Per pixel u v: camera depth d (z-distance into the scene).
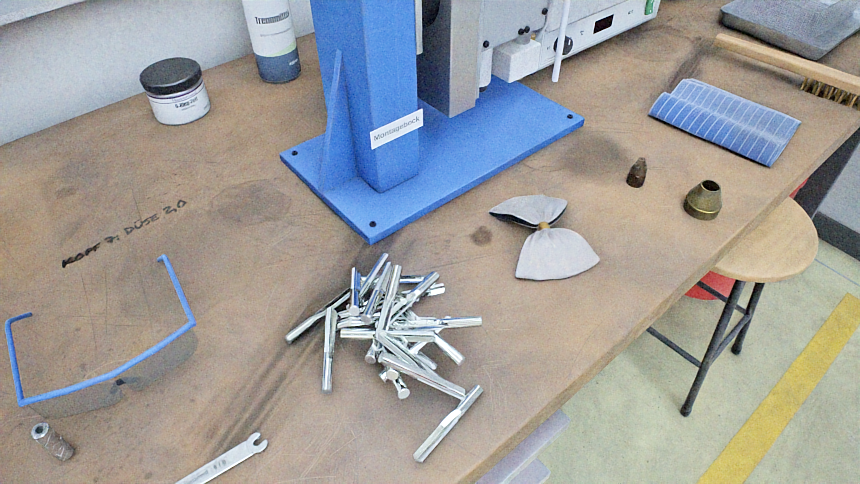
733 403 1.440
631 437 1.378
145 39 0.810
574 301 0.545
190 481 0.416
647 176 0.683
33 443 0.438
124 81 0.823
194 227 0.619
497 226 0.620
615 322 0.527
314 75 0.859
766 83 0.848
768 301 1.681
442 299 0.547
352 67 0.548
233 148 0.725
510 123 0.742
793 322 1.624
